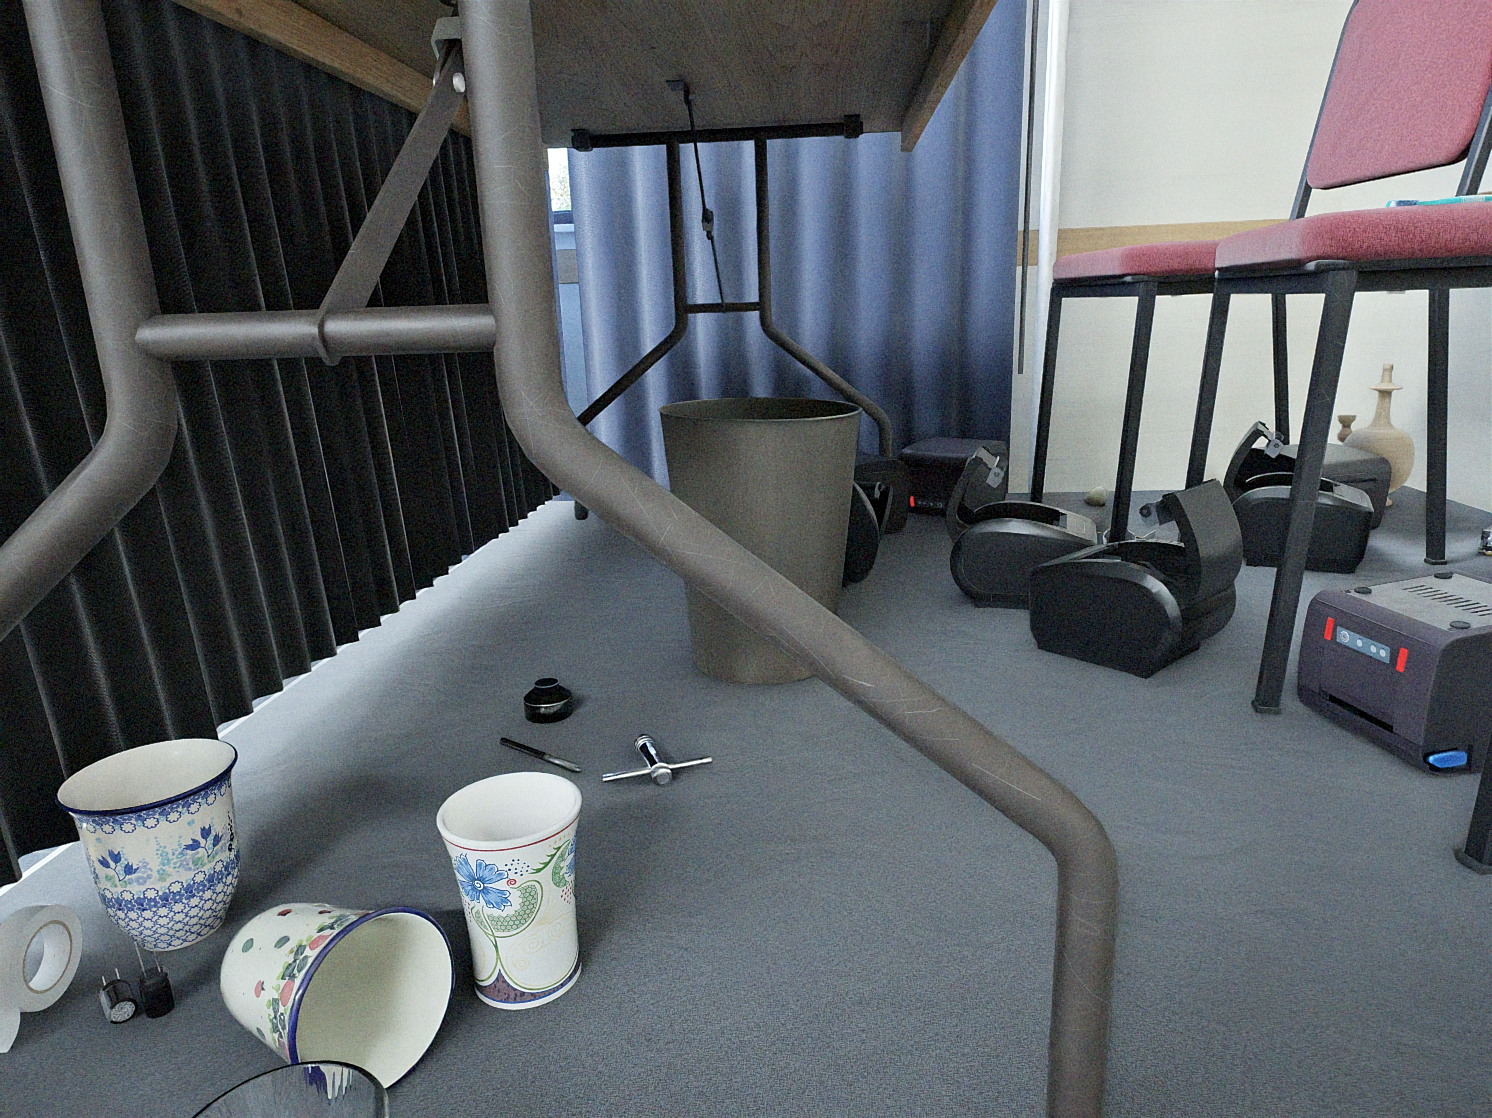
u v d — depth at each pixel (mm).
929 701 390
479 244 1624
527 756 917
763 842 757
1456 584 895
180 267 856
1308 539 902
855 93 1512
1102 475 2515
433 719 1009
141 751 684
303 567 1033
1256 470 1686
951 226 2146
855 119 1701
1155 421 2469
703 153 2144
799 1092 517
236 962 545
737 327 2271
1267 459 1657
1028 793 393
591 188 2188
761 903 680
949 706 393
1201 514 1009
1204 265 1342
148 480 397
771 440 959
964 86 2092
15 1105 529
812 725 962
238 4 886
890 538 1701
